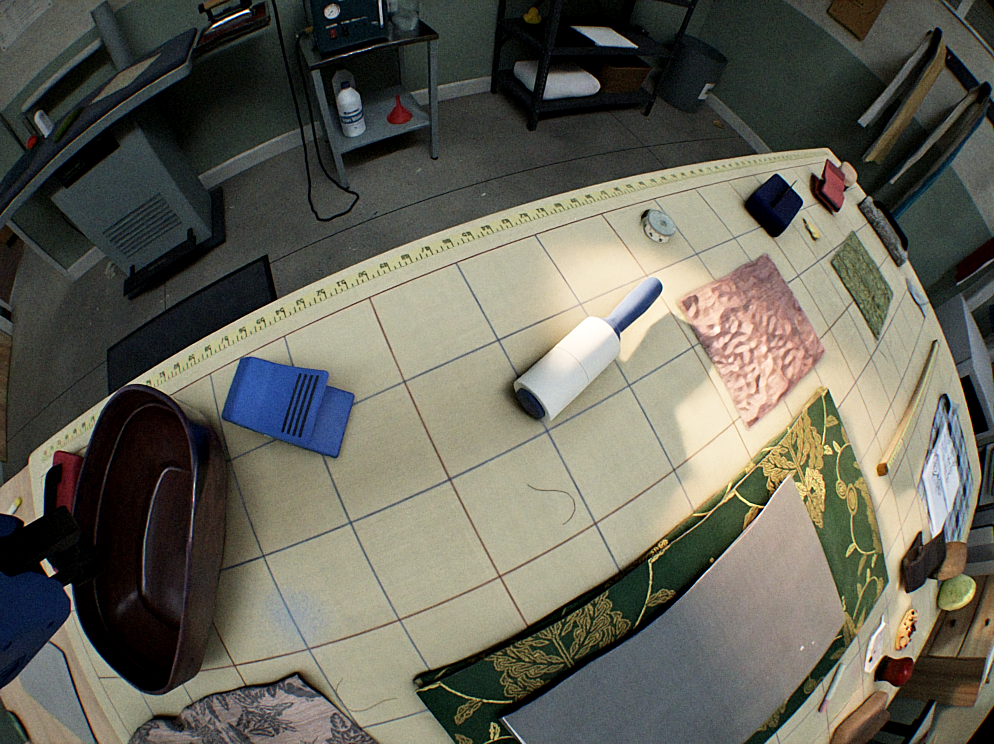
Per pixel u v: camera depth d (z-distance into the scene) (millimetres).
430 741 238
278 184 1559
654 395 378
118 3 455
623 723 228
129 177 885
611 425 364
